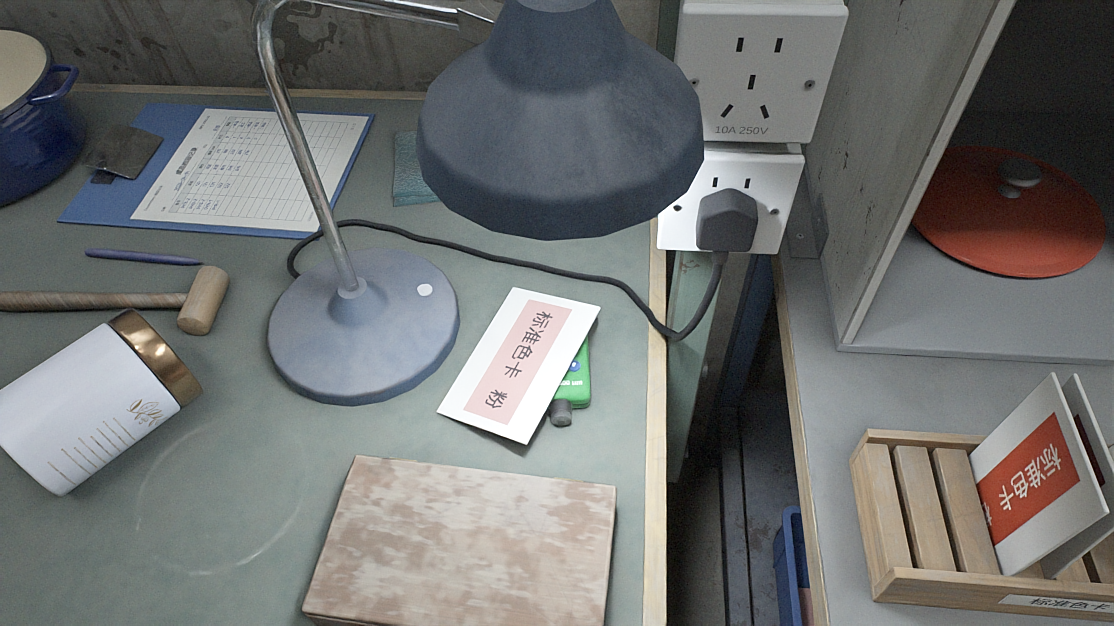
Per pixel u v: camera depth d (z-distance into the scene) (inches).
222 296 30.01
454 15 14.24
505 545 22.12
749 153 18.74
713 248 19.97
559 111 12.73
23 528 24.62
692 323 23.40
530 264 30.77
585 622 20.65
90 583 23.37
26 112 32.96
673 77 14.12
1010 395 26.21
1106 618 21.20
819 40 15.95
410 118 37.72
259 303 30.36
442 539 22.32
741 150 18.91
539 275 30.69
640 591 22.51
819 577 22.87
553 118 12.73
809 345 27.91
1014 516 20.49
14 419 22.74
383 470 23.83
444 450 25.79
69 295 29.94
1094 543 18.38
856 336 27.50
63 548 24.13
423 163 14.23
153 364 24.56
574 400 26.02
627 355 27.99
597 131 12.81
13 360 29.04
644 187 13.09
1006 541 20.78
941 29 19.80
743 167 18.83
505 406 25.82
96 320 30.15
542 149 12.78
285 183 34.63
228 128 37.46
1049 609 21.04
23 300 29.97
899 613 21.79
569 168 12.78
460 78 13.79
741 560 47.90
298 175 34.95
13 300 29.99
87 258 32.40
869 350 27.40
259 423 26.78
